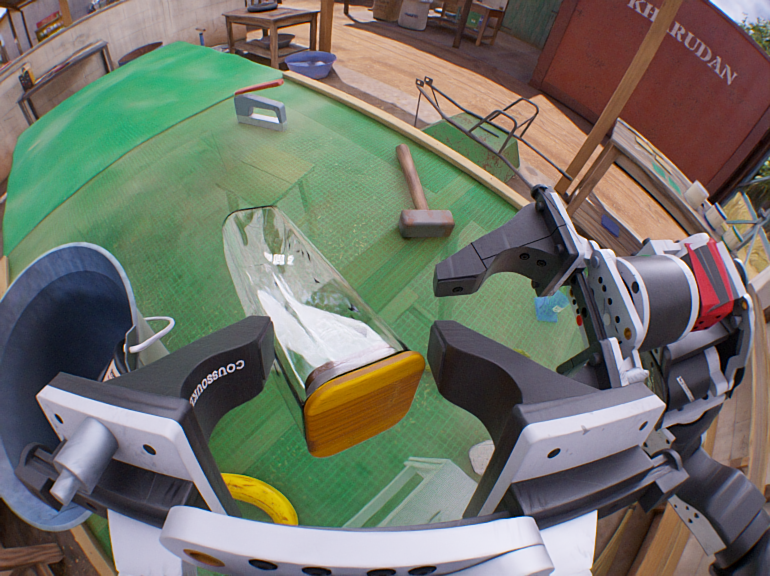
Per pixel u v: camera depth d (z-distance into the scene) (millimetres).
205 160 655
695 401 161
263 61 2680
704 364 143
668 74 1900
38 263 224
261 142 706
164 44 2342
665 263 121
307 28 3518
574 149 2572
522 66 3869
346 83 2482
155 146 675
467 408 99
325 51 2501
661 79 2017
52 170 617
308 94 857
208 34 2704
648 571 573
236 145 692
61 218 520
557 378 79
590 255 151
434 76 2858
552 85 3174
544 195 148
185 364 75
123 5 1504
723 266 112
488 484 59
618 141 1135
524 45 5081
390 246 590
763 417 523
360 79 2562
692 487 157
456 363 98
